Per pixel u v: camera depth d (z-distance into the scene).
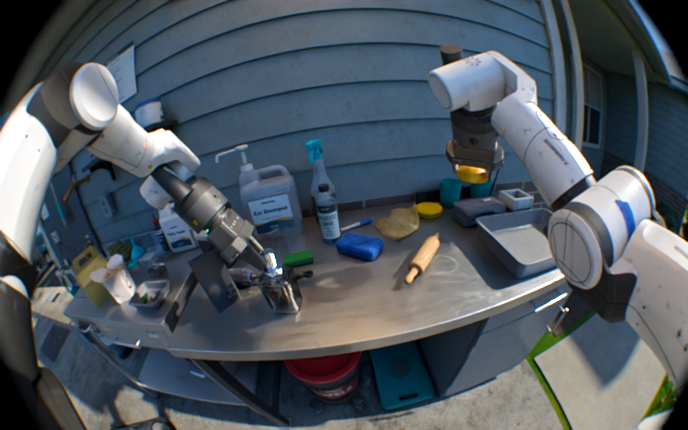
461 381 0.764
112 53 0.384
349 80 0.684
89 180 0.649
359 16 0.563
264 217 0.751
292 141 0.778
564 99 0.707
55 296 1.609
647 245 0.063
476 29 0.585
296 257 0.642
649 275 0.055
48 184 0.061
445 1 0.521
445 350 0.824
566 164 0.150
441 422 0.787
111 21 0.270
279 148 0.783
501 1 0.481
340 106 0.732
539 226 0.650
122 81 0.481
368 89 0.713
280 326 0.459
